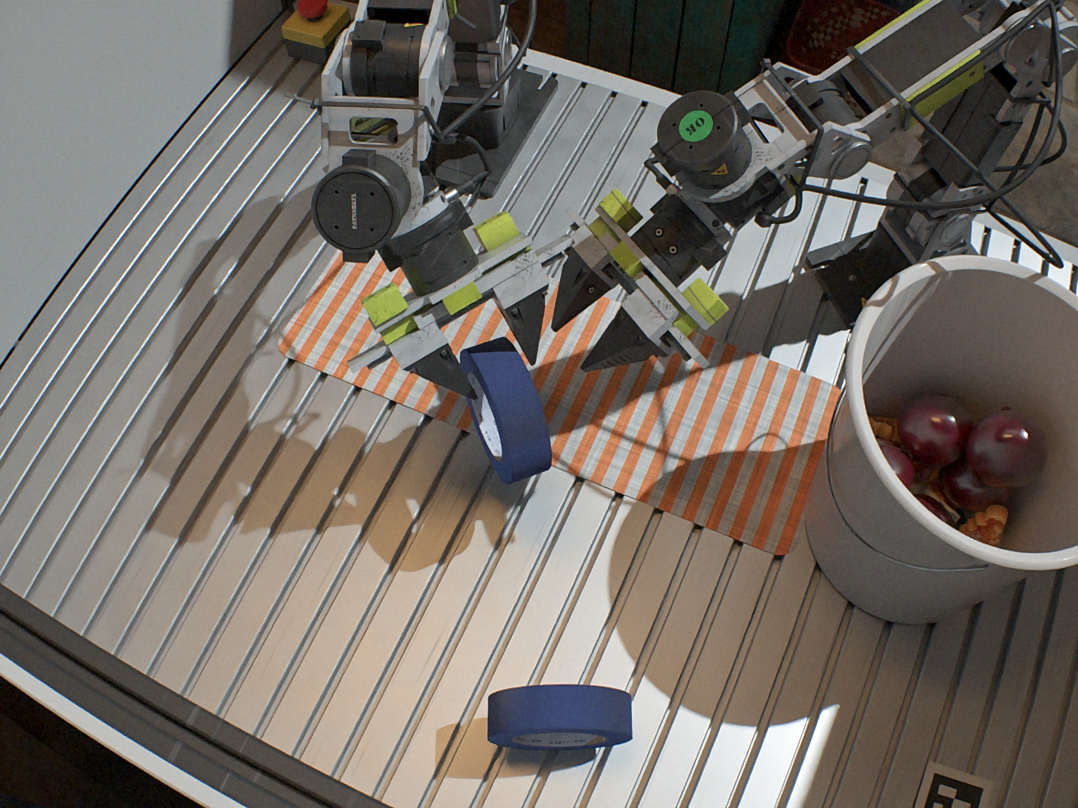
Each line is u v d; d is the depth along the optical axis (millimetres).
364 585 923
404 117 663
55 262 1070
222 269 1093
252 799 259
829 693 873
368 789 833
